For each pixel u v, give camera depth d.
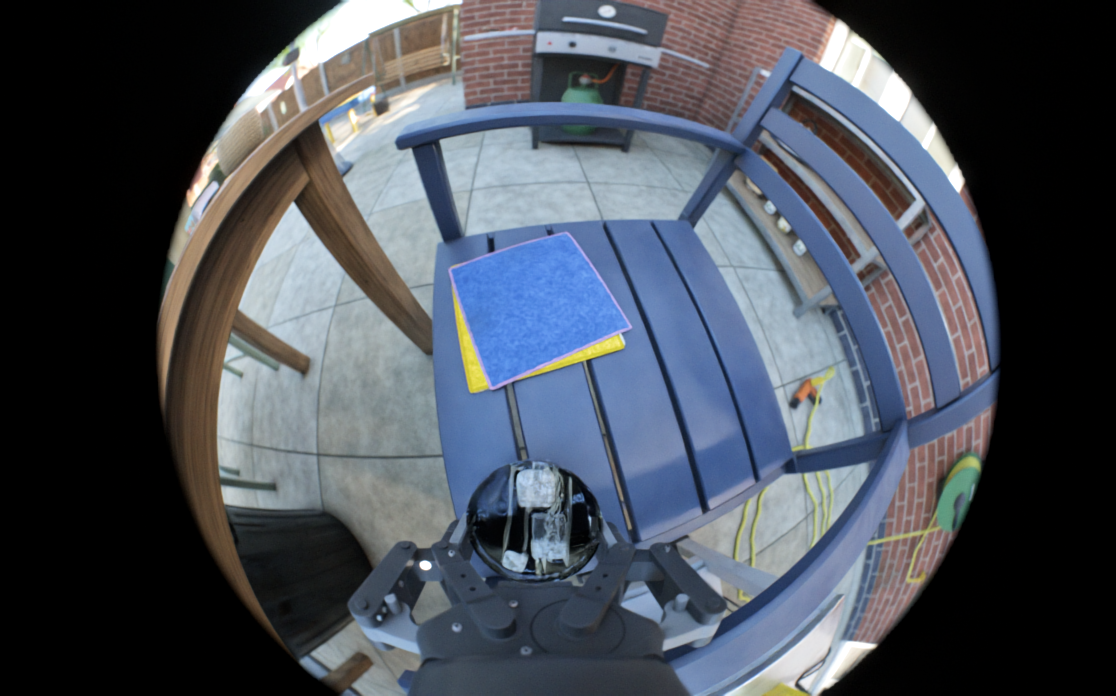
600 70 1.031
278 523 0.214
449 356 0.299
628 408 0.302
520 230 0.392
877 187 0.486
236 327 0.267
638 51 0.670
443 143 1.289
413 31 1.273
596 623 0.051
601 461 0.274
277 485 0.423
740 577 0.288
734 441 0.298
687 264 0.408
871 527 0.075
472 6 0.466
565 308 0.336
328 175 0.188
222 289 0.059
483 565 0.210
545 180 1.140
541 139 1.220
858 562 0.481
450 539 0.098
